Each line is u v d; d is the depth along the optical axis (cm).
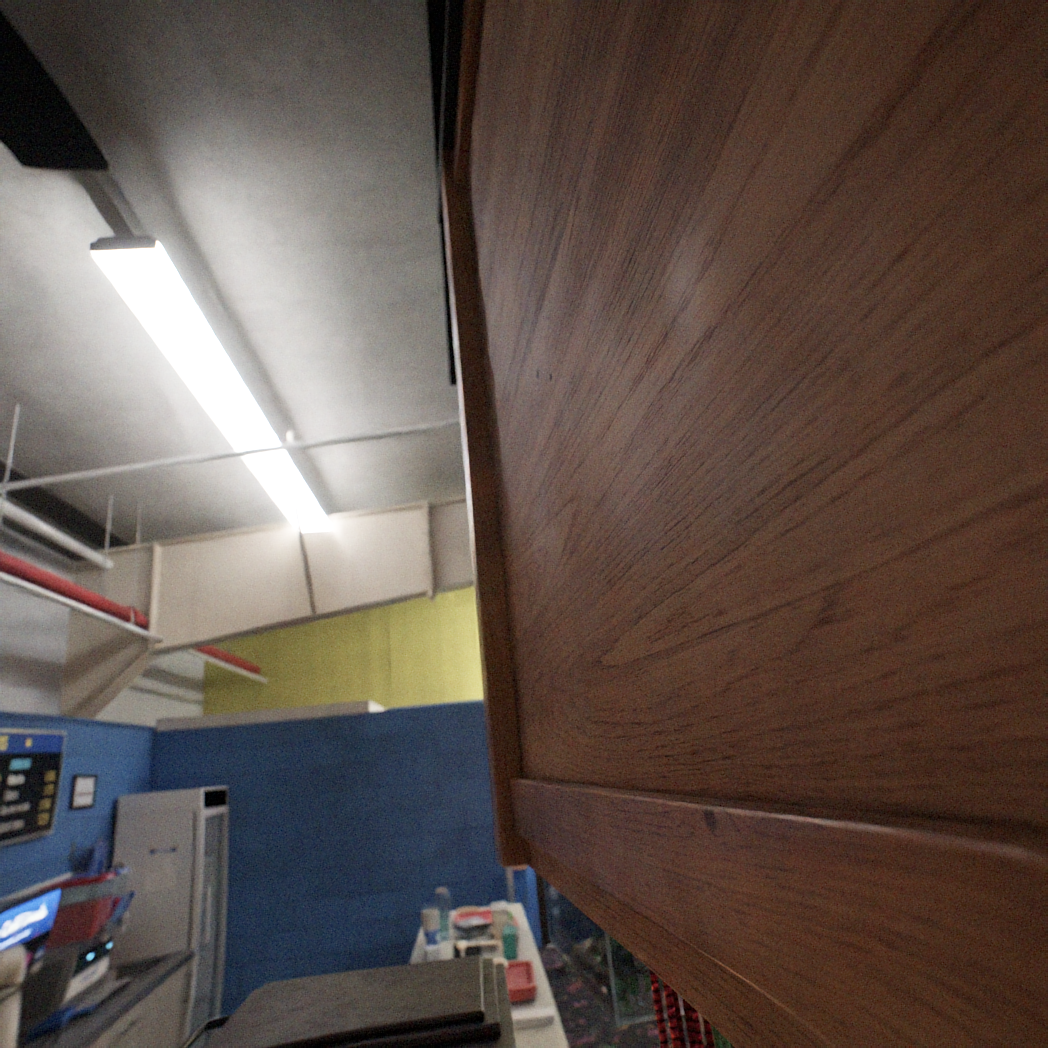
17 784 399.1
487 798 584.0
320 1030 81.9
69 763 455.9
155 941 480.2
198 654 591.0
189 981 466.8
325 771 583.2
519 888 690.9
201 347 313.1
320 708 600.1
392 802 578.3
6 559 357.2
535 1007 270.2
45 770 423.5
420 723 601.0
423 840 570.0
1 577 340.3
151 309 284.3
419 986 93.4
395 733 596.9
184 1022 467.0
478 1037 79.8
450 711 605.8
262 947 536.2
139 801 508.8
